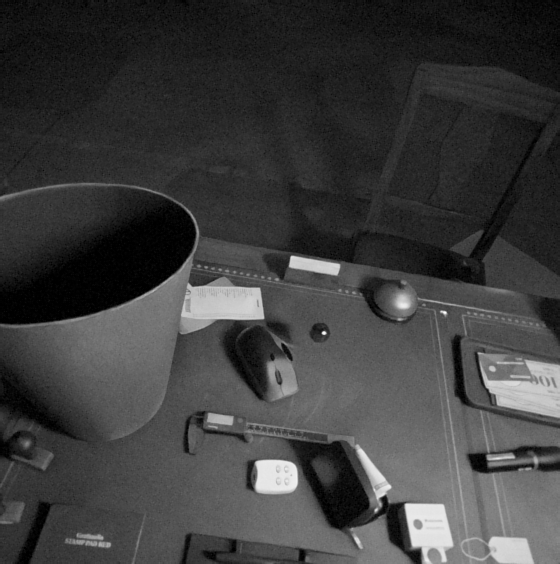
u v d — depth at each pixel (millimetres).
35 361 447
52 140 2387
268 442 663
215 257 896
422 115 3097
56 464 608
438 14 4616
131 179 2255
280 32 3766
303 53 3540
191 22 3671
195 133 2600
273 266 899
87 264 614
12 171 2184
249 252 916
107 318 427
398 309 819
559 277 2152
